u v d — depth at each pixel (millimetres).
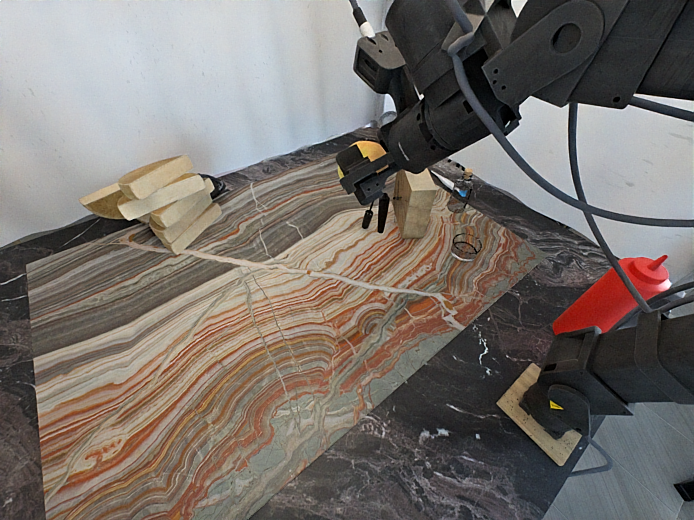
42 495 326
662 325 252
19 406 384
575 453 368
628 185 538
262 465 348
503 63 175
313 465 351
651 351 239
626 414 275
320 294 511
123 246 572
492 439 375
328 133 888
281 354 438
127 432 366
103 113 543
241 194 692
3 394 393
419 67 215
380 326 474
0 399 389
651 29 138
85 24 463
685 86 144
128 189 460
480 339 467
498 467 356
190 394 398
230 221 629
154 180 494
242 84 656
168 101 592
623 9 138
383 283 531
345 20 710
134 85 544
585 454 1069
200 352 437
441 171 788
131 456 350
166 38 533
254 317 478
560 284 545
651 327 254
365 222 606
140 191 471
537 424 380
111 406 385
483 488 342
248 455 354
